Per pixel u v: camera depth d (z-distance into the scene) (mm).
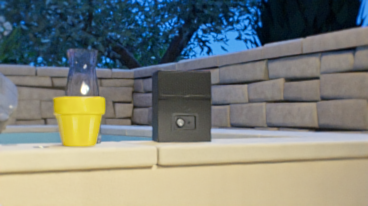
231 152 1317
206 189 1322
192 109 1377
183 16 8685
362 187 1521
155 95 1401
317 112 2916
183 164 1298
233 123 3587
